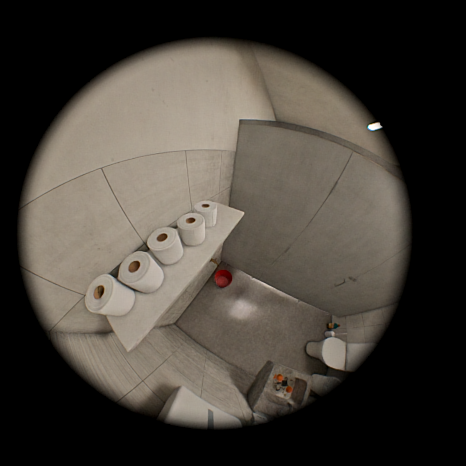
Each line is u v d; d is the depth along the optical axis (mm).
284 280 1197
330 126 709
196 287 1279
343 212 435
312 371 521
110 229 226
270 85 447
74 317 142
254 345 943
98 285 173
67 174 92
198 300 1415
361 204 330
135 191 252
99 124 96
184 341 808
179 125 248
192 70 136
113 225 231
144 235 347
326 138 291
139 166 227
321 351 528
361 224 374
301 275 971
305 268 887
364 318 490
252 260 1334
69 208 117
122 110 112
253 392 287
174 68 107
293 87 377
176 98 179
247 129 500
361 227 380
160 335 624
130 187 234
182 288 291
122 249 281
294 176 534
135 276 212
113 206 213
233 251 1454
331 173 379
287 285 1221
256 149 562
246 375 618
